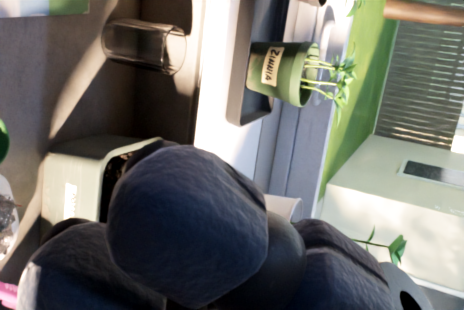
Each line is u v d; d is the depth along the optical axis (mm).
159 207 55
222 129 628
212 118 601
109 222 59
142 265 58
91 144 676
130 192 57
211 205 56
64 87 667
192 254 56
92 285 64
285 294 63
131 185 58
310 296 64
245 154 729
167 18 767
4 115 588
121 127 806
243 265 58
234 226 57
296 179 867
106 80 744
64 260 65
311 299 64
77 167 636
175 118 799
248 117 666
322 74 811
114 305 65
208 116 602
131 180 58
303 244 67
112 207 59
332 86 810
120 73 771
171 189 56
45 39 619
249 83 639
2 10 549
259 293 62
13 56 581
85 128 725
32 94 620
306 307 64
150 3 772
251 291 62
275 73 611
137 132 832
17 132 612
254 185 66
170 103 797
